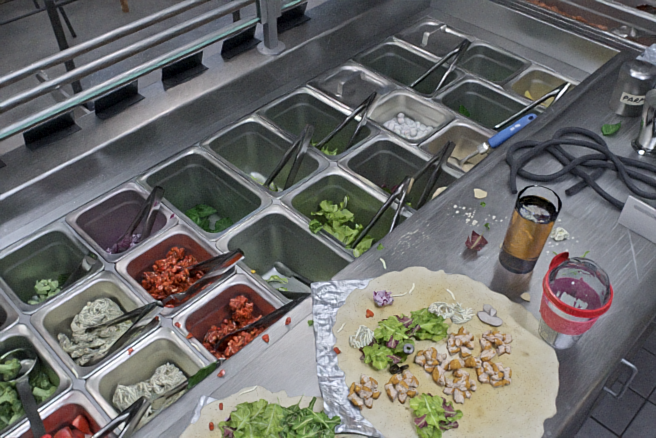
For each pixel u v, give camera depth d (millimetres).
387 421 856
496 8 1713
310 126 1359
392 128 1533
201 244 1204
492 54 1717
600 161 1203
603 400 1808
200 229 1231
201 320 1119
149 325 1072
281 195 1298
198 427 850
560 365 918
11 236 1217
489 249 1078
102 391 1002
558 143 1251
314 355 931
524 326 964
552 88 1635
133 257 1181
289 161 1455
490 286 1021
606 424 1757
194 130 1437
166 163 1370
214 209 1453
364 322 968
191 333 1054
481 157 1477
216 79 1446
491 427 848
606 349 937
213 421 855
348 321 971
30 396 980
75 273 1156
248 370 913
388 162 1464
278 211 1266
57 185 1246
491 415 861
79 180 1278
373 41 1729
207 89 1418
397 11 1767
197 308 1099
